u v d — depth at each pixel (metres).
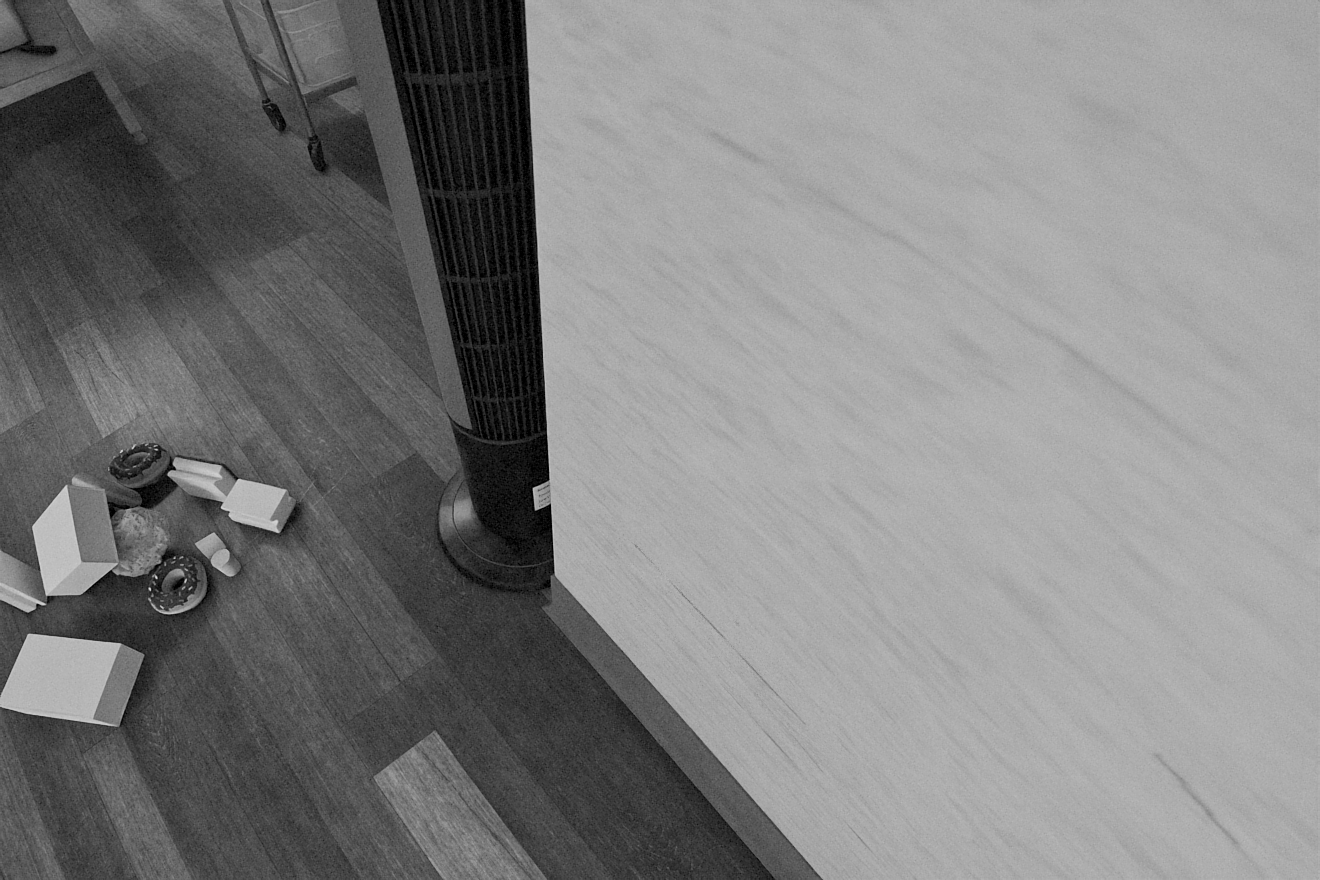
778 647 0.367
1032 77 0.107
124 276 1.085
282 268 1.078
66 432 0.929
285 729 0.737
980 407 0.164
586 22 0.181
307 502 0.864
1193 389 0.118
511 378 0.506
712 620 0.424
